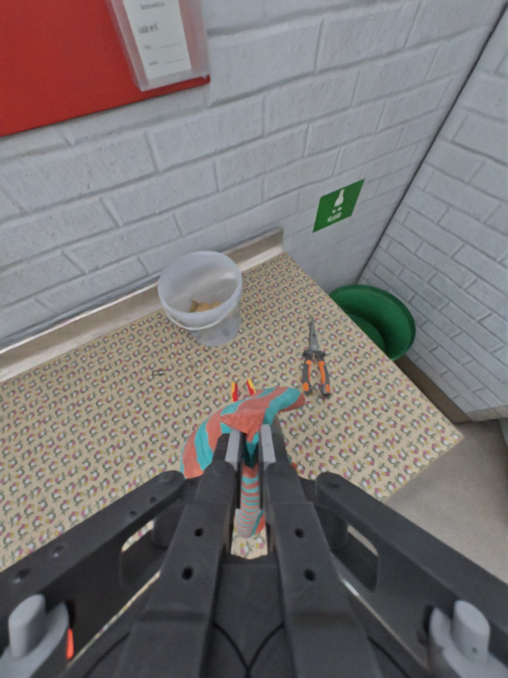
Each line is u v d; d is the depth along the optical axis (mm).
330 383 563
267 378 578
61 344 641
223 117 449
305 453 492
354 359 590
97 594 56
